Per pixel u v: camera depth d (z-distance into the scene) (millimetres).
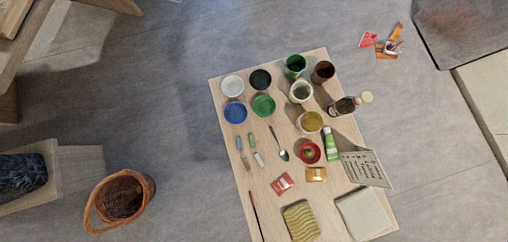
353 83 1583
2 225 1321
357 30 1679
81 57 1572
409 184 1436
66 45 1590
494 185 1449
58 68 1549
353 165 550
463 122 1539
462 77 1494
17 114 1462
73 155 1185
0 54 767
